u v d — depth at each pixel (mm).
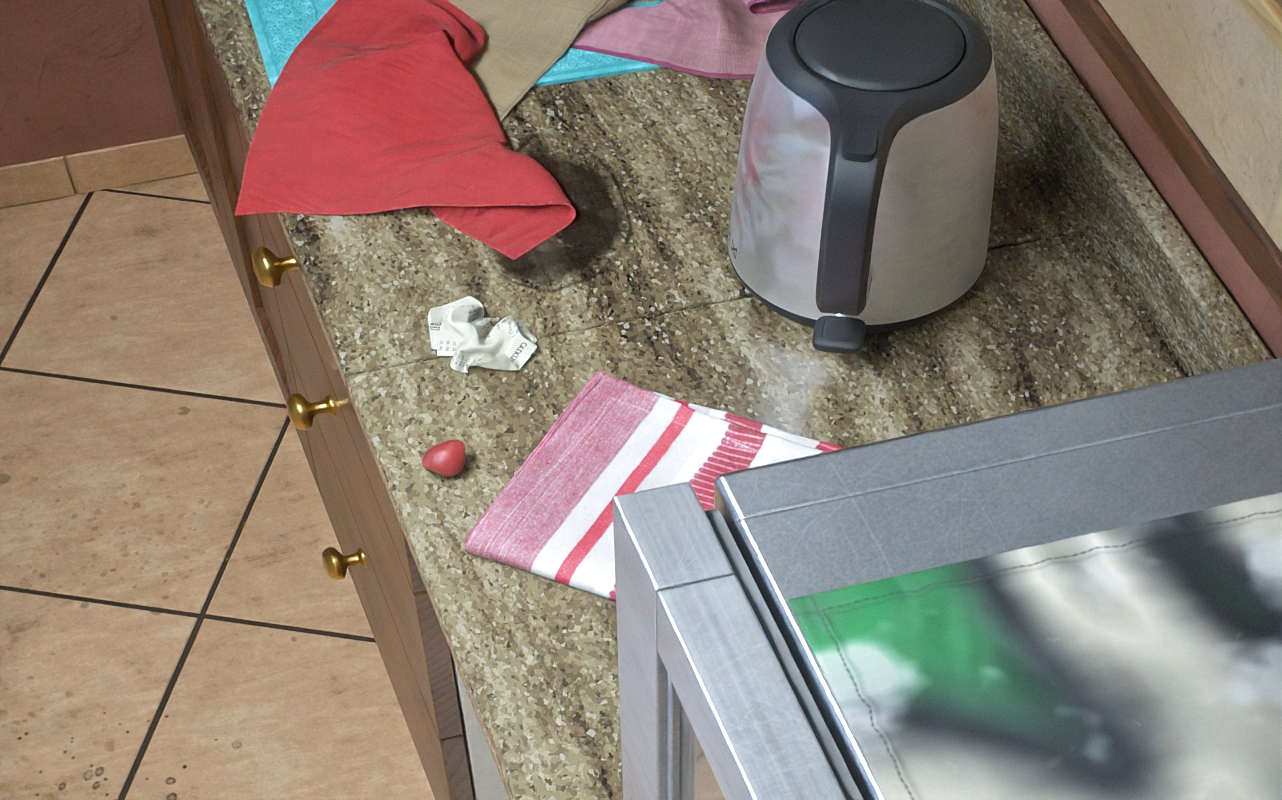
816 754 911
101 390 2823
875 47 1568
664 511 979
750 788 903
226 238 2775
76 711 2563
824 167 1592
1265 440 998
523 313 1751
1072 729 914
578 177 1831
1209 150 1641
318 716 2559
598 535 1620
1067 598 950
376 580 2212
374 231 1799
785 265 1684
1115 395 1013
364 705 2567
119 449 2771
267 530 2703
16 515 2716
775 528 972
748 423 1667
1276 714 918
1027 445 997
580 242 1791
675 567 963
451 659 2008
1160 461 992
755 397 1704
